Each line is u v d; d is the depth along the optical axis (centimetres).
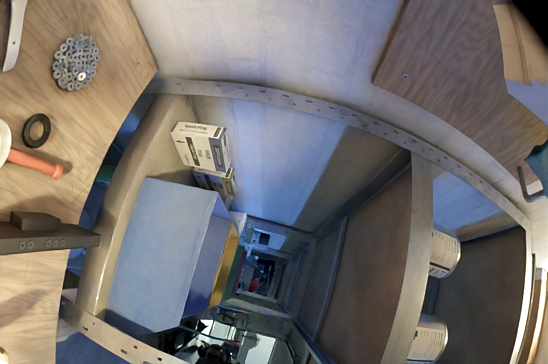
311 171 56.6
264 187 76.6
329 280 69.8
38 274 19.4
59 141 18.2
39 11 5.4
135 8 17.3
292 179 64.6
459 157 27.8
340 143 41.4
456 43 9.6
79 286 27.6
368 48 18.7
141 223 31.4
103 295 28.6
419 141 28.8
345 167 49.2
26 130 12.5
